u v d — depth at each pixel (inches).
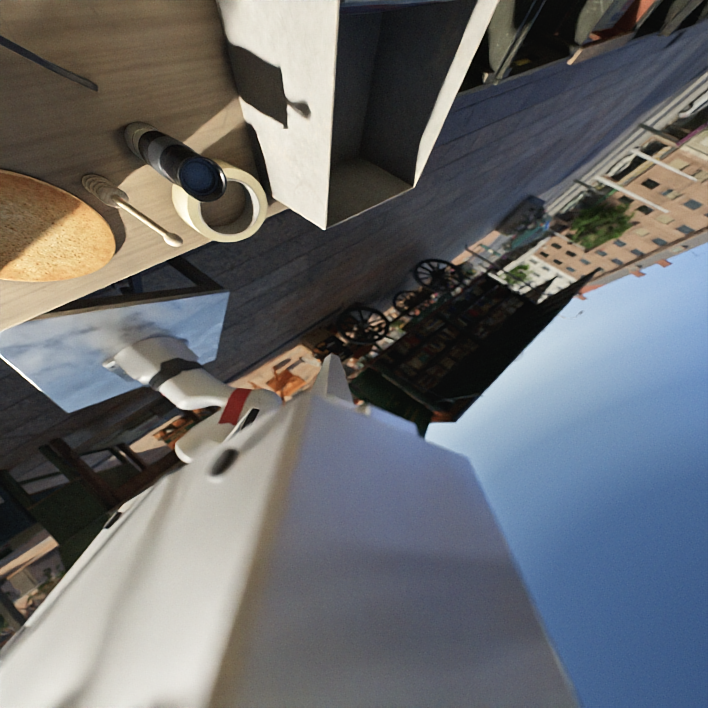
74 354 18.53
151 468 63.28
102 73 6.28
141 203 9.25
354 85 10.68
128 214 9.27
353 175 13.43
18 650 2.13
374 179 13.53
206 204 10.92
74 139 6.89
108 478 66.84
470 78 21.77
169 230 10.81
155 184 9.04
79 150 7.12
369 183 13.32
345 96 10.83
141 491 61.24
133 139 7.37
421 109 10.69
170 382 21.30
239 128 9.29
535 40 27.16
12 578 160.09
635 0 30.05
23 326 14.45
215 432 19.87
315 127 7.60
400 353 152.11
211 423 20.46
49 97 6.07
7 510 56.19
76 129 6.76
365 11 7.91
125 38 6.07
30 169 6.82
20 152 6.47
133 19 5.93
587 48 27.38
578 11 24.84
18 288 8.96
